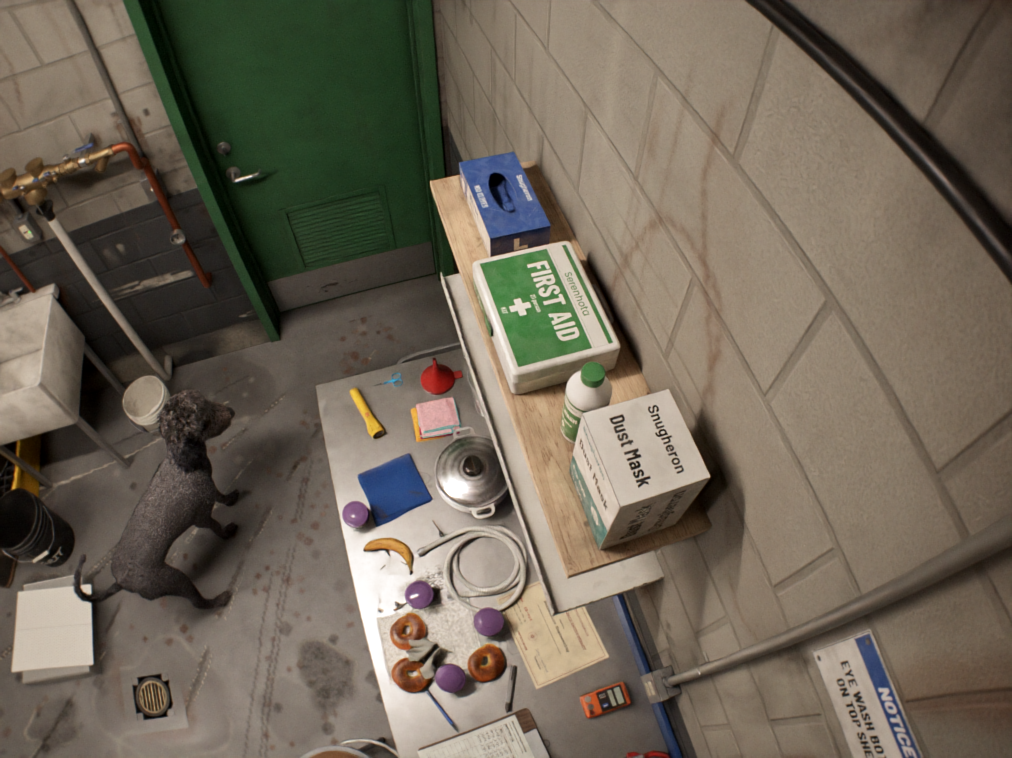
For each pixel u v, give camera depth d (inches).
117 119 75.53
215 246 102.31
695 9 25.18
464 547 70.43
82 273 95.19
